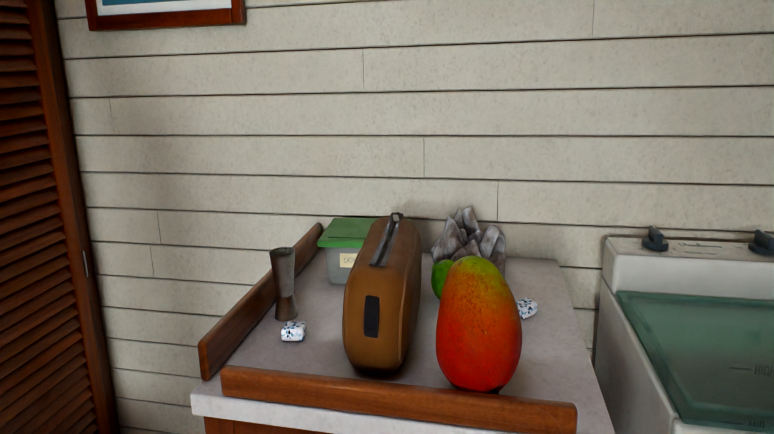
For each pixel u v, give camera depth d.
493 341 0.529
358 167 1.004
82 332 1.145
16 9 0.980
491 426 0.526
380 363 0.596
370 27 0.938
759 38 0.810
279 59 0.990
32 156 1.013
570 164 0.915
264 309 0.777
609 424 0.533
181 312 1.178
